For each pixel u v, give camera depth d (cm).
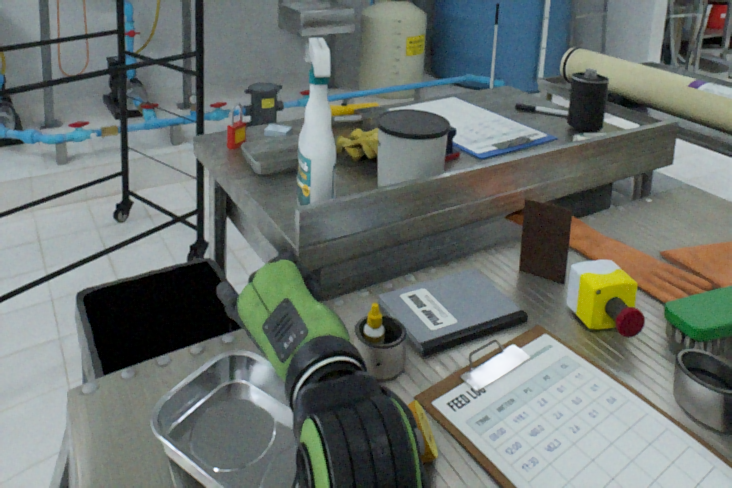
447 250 117.5
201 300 120.9
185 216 228.9
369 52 389.9
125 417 71.3
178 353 80.8
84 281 225.3
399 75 386.4
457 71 419.5
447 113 151.5
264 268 58.3
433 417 72.4
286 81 418.5
